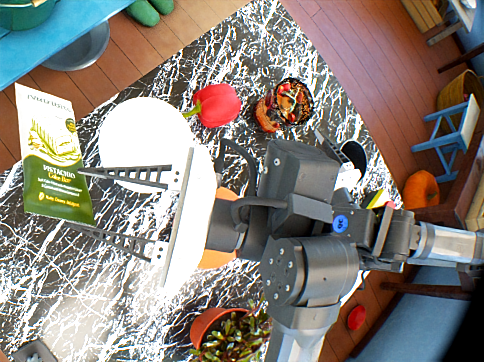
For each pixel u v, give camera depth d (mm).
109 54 1669
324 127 735
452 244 339
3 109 1623
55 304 673
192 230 355
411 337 1076
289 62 764
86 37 1679
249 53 766
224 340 537
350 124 737
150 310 670
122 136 639
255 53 766
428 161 1569
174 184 377
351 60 1679
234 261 685
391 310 1356
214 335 536
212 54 765
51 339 660
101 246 694
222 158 380
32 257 690
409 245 373
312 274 243
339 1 1750
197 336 594
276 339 265
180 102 745
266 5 790
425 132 1603
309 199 286
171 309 669
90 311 671
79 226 399
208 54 764
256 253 333
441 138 1334
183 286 678
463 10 1325
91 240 696
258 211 338
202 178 365
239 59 763
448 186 1535
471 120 1156
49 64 1561
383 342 1233
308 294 244
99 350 655
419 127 1609
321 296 245
